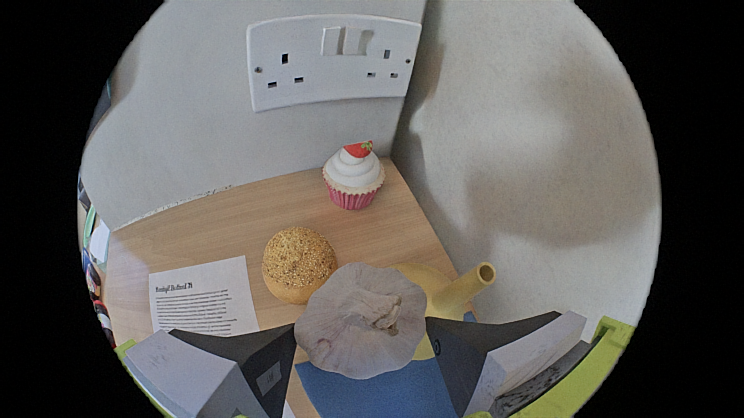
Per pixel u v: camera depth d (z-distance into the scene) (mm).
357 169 221
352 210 260
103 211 116
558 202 131
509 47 121
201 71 125
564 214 126
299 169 285
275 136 230
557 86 96
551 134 122
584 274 103
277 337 69
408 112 317
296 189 267
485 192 217
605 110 58
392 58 162
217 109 168
